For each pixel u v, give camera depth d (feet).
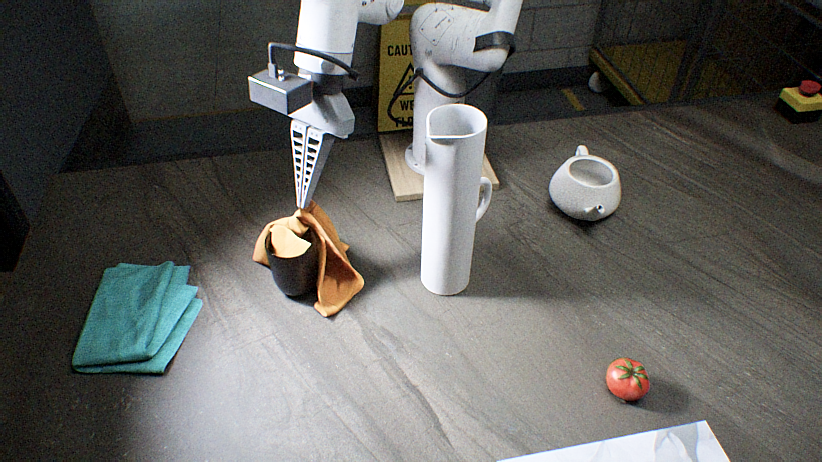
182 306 3.120
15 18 5.660
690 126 4.442
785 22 7.788
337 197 3.832
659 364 2.932
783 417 2.724
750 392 2.819
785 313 3.164
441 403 2.774
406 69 7.655
